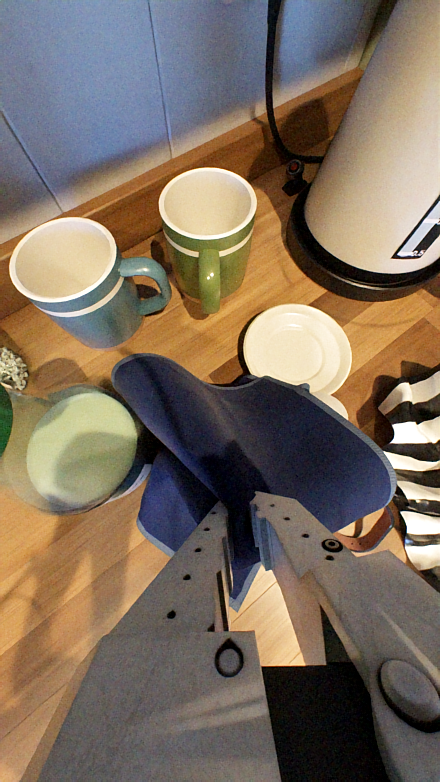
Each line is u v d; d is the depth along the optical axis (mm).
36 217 238
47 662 187
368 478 126
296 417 170
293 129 318
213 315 278
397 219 207
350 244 241
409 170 181
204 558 70
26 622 194
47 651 189
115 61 191
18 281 184
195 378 188
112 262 188
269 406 187
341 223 235
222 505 98
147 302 250
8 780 168
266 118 291
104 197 255
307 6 238
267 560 85
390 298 274
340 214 232
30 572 205
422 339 265
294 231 285
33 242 202
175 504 211
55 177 223
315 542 69
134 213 277
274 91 282
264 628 191
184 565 68
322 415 166
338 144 214
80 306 188
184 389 147
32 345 270
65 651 189
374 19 287
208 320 276
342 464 132
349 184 213
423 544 201
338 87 310
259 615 194
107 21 174
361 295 272
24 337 273
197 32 205
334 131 364
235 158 300
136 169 258
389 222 211
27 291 181
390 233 218
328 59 291
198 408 135
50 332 274
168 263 302
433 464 210
